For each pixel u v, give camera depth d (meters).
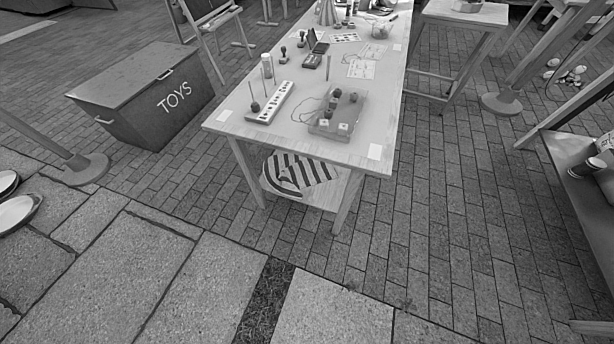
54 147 1.254
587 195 0.990
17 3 3.429
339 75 0.805
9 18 3.600
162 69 1.415
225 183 1.360
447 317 0.894
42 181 1.436
